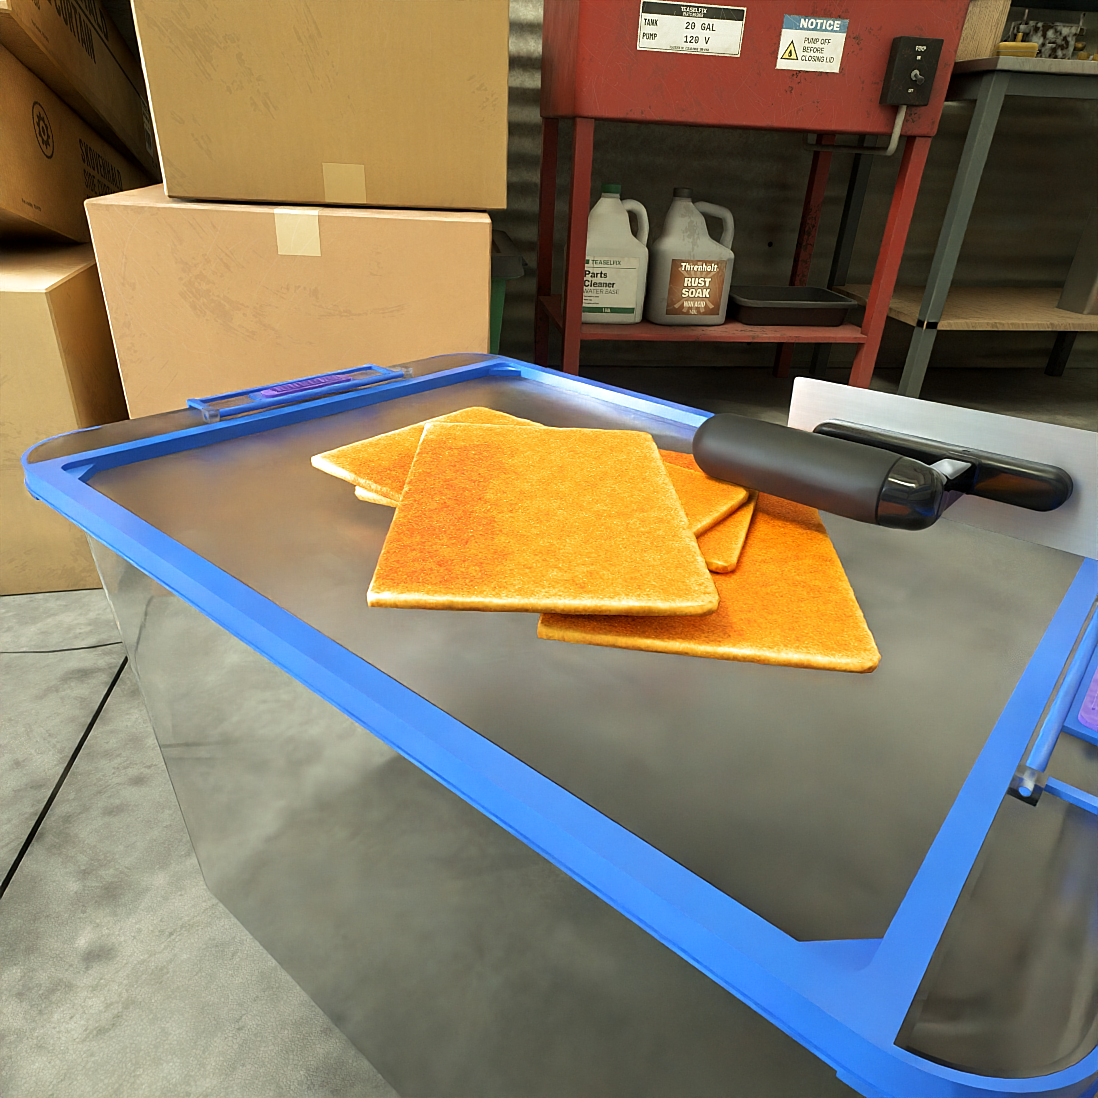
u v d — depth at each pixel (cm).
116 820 75.4
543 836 26.2
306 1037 58.7
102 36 133.2
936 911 23.5
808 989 21.1
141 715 88.4
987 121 164.3
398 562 36.5
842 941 22.9
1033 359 254.9
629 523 41.6
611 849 24.8
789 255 226.0
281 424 59.6
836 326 192.5
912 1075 19.7
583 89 149.7
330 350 98.9
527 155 202.0
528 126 199.3
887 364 246.2
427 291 97.1
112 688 93.5
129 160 155.9
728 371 234.1
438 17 91.2
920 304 201.9
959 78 171.5
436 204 100.1
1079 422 205.8
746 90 154.3
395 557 36.9
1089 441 42.0
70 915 66.5
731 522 45.7
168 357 97.4
